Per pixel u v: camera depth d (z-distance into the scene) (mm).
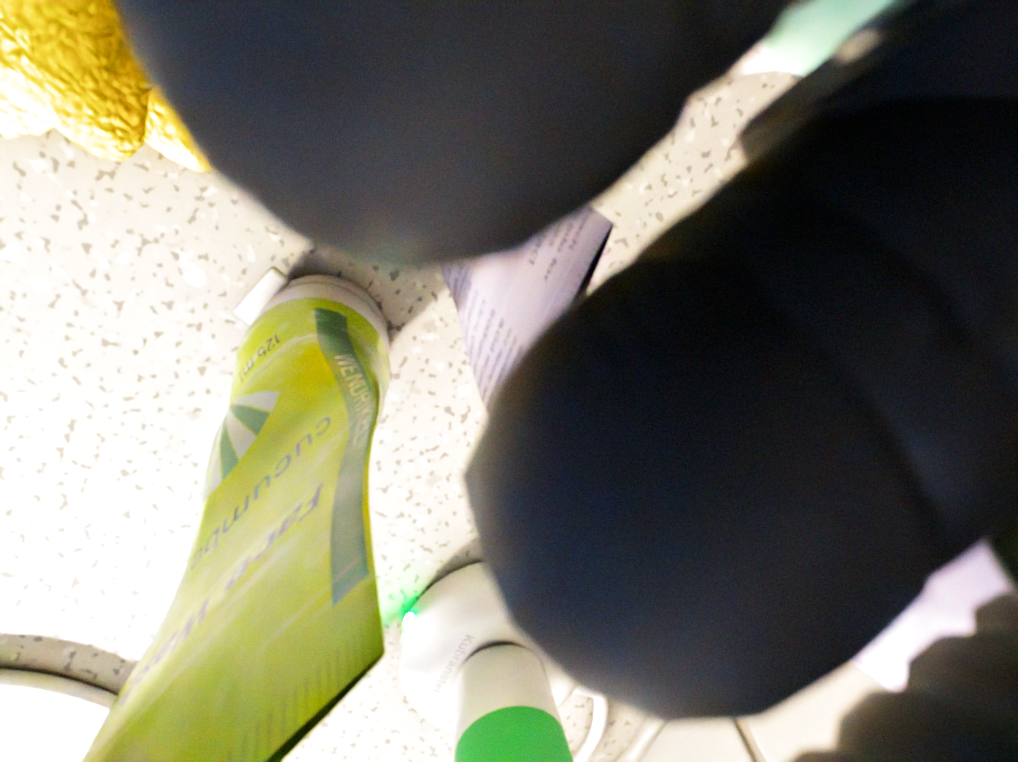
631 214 169
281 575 74
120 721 83
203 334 165
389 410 180
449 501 193
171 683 78
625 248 172
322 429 100
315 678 60
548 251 99
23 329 160
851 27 81
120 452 174
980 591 95
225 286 162
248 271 161
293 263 162
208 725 67
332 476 83
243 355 136
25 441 170
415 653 195
